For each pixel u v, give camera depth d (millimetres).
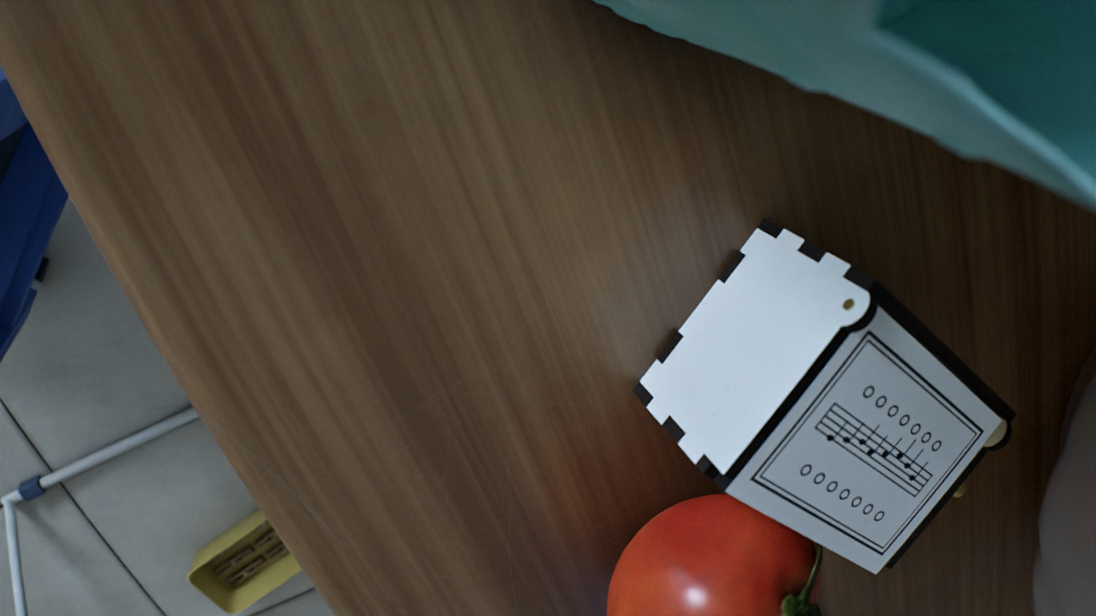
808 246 180
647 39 172
